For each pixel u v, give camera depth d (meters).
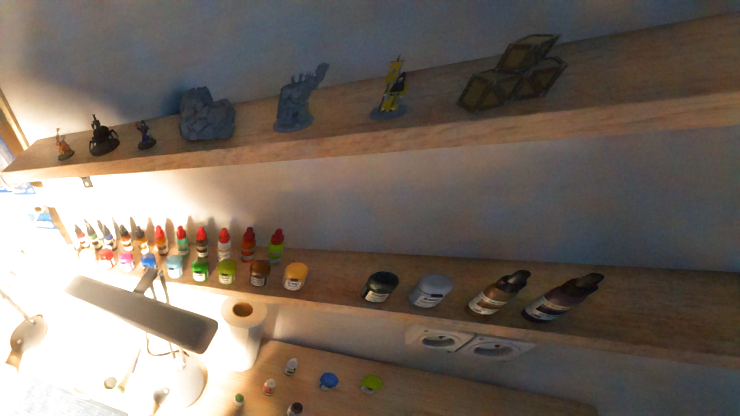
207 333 0.372
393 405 0.605
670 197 0.291
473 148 0.322
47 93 0.485
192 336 0.376
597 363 0.460
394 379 0.632
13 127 0.561
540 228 0.354
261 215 0.500
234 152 0.317
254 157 0.313
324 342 0.706
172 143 0.367
